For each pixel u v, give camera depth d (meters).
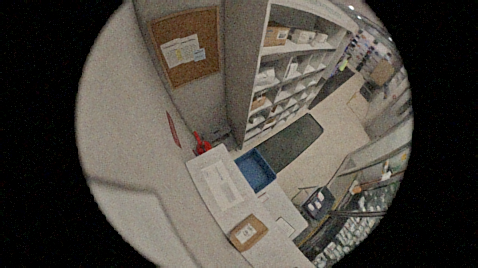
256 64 0.690
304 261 0.276
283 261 0.291
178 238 0.122
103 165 0.080
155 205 0.134
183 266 0.073
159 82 0.713
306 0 0.413
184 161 0.535
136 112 0.245
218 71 1.081
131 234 0.053
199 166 0.531
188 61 0.828
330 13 0.559
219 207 0.439
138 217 0.082
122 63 0.206
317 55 1.141
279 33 0.686
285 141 2.186
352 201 1.430
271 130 2.187
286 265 0.275
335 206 1.424
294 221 0.779
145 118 0.295
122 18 0.186
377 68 2.719
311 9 0.482
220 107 1.578
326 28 1.056
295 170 1.900
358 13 2.198
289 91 1.425
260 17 0.461
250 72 0.788
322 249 0.989
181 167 0.439
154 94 0.491
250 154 1.054
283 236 0.371
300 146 2.148
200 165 0.534
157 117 0.422
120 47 0.194
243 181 0.513
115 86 0.162
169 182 0.261
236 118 1.501
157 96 0.540
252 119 1.459
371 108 2.664
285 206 0.860
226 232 0.377
